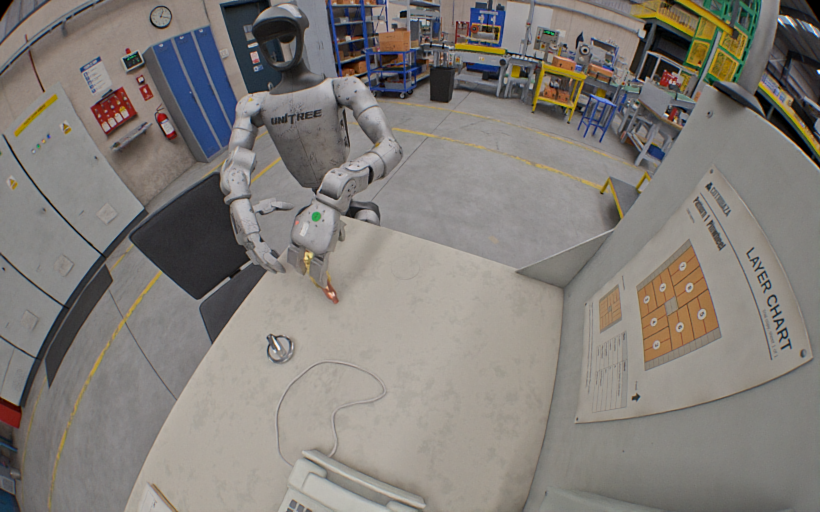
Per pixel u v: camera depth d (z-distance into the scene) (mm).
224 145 2817
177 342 1194
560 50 2978
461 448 324
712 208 128
